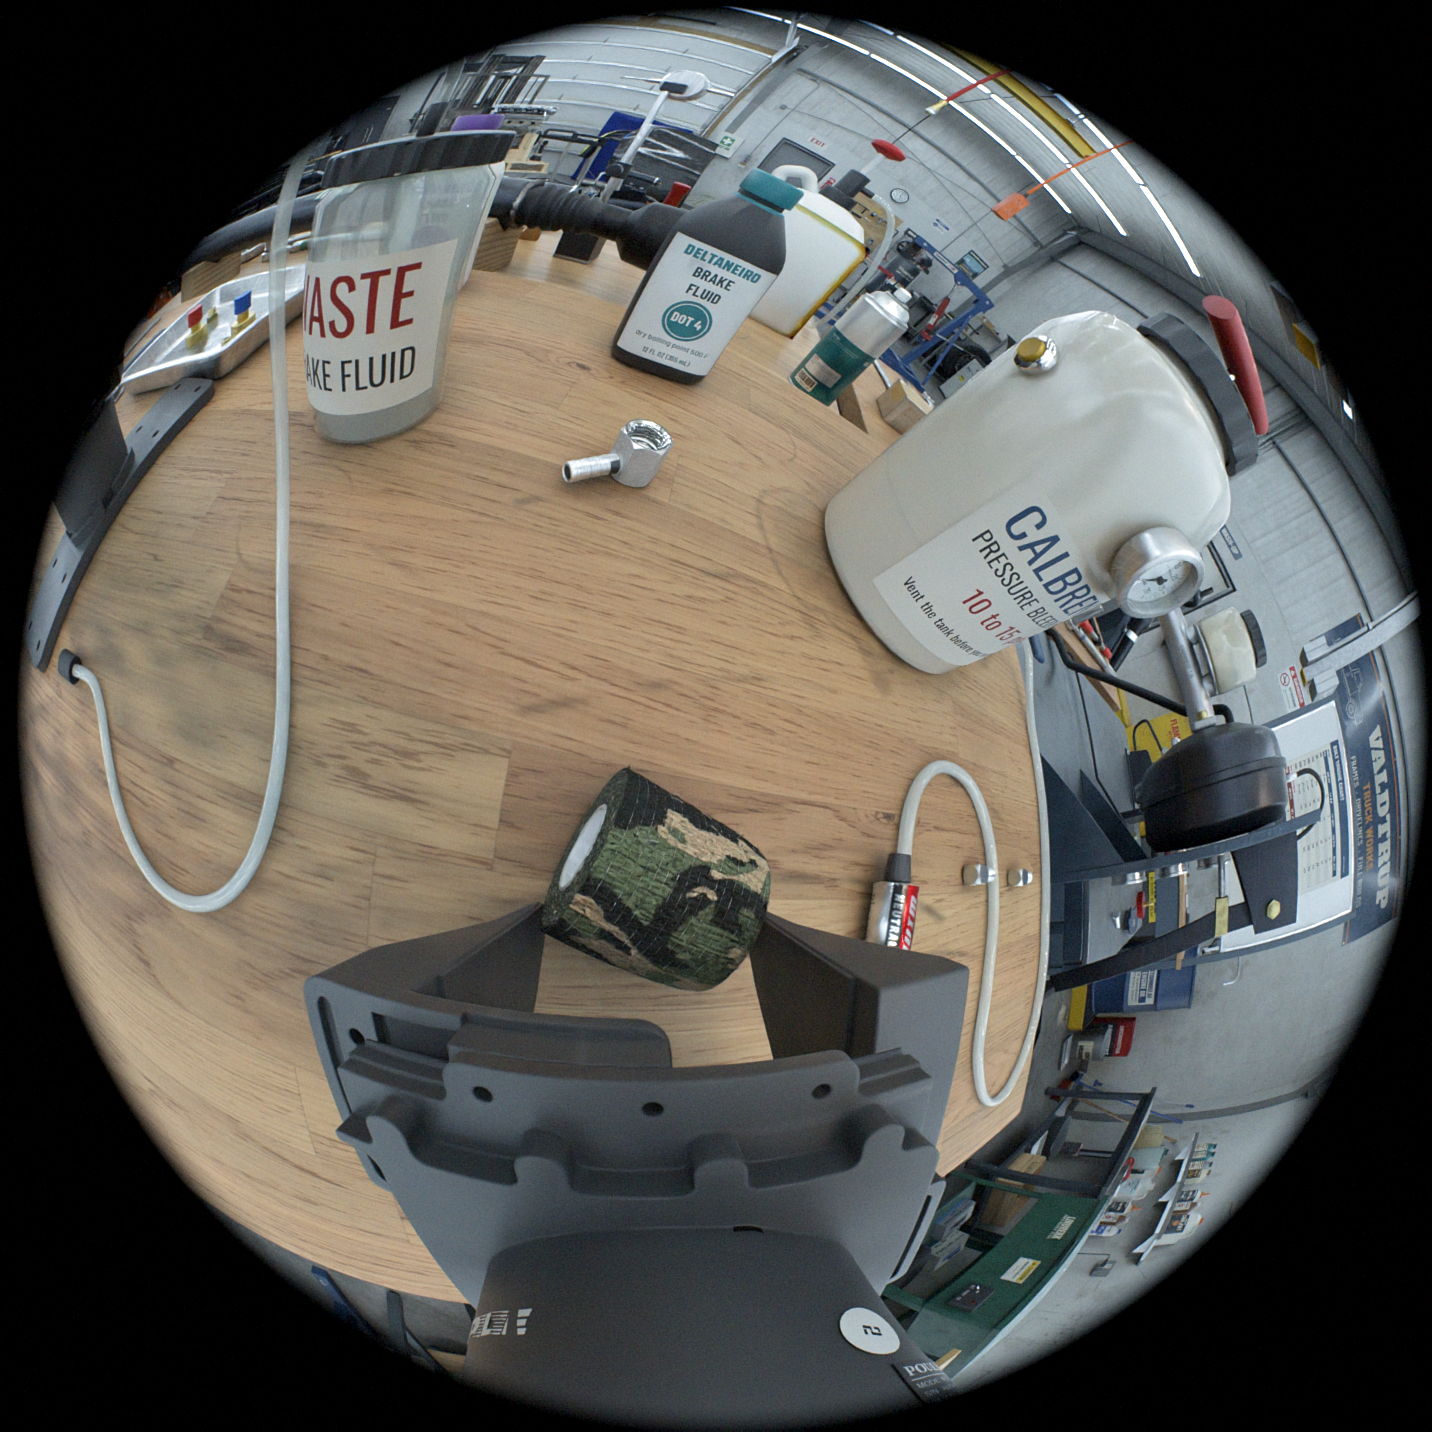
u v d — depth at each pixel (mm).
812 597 241
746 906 112
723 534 221
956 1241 785
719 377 274
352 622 120
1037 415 129
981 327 4509
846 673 237
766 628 216
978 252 3393
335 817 104
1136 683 2743
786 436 287
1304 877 443
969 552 186
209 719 80
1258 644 230
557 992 125
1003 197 2094
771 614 221
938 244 3524
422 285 77
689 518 212
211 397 68
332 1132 59
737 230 135
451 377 162
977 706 310
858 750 225
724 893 110
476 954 71
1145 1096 1073
